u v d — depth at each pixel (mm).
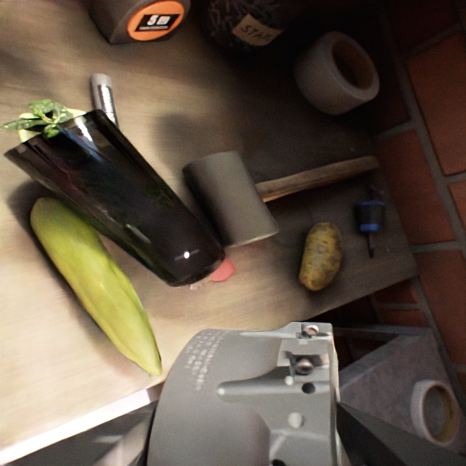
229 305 322
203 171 290
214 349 108
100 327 249
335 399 122
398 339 526
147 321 250
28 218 234
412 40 493
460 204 486
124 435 81
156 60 343
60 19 298
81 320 249
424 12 477
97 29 315
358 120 533
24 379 224
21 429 218
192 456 87
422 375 498
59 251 226
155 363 246
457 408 501
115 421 90
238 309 326
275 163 405
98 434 82
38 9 289
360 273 445
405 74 511
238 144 378
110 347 256
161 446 90
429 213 520
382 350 494
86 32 308
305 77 450
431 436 452
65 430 348
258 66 429
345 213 458
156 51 346
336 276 417
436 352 533
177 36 366
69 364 239
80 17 308
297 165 427
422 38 484
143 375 264
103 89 287
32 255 242
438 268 526
